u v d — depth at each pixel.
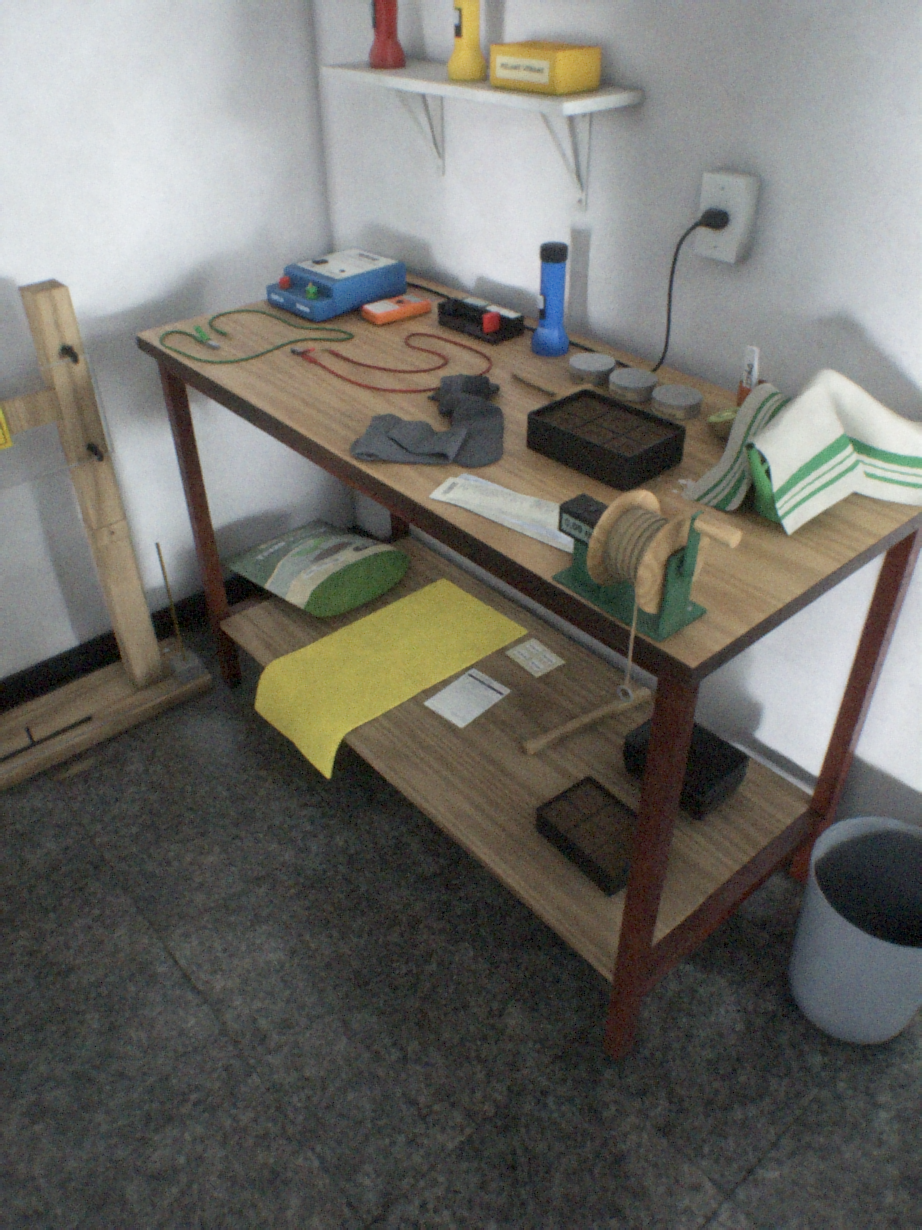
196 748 2.111
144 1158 1.409
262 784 2.022
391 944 1.705
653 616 1.043
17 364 1.904
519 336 1.733
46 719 2.141
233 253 2.104
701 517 0.922
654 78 1.429
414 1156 1.410
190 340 1.745
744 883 1.560
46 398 1.773
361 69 1.685
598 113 1.532
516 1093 1.485
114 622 2.143
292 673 1.992
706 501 1.247
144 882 1.820
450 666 2.010
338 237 2.226
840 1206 1.340
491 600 2.202
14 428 1.758
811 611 1.611
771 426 1.124
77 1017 1.595
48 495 2.073
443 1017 1.591
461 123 1.775
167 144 1.902
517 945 1.700
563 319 1.640
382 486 1.309
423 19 1.740
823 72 1.234
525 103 1.409
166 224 1.975
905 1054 1.520
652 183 1.509
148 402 2.131
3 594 2.106
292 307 1.830
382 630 2.113
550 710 1.901
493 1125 1.445
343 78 1.704
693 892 1.546
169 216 1.972
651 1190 1.365
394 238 2.068
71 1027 1.581
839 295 1.346
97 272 1.926
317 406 1.503
